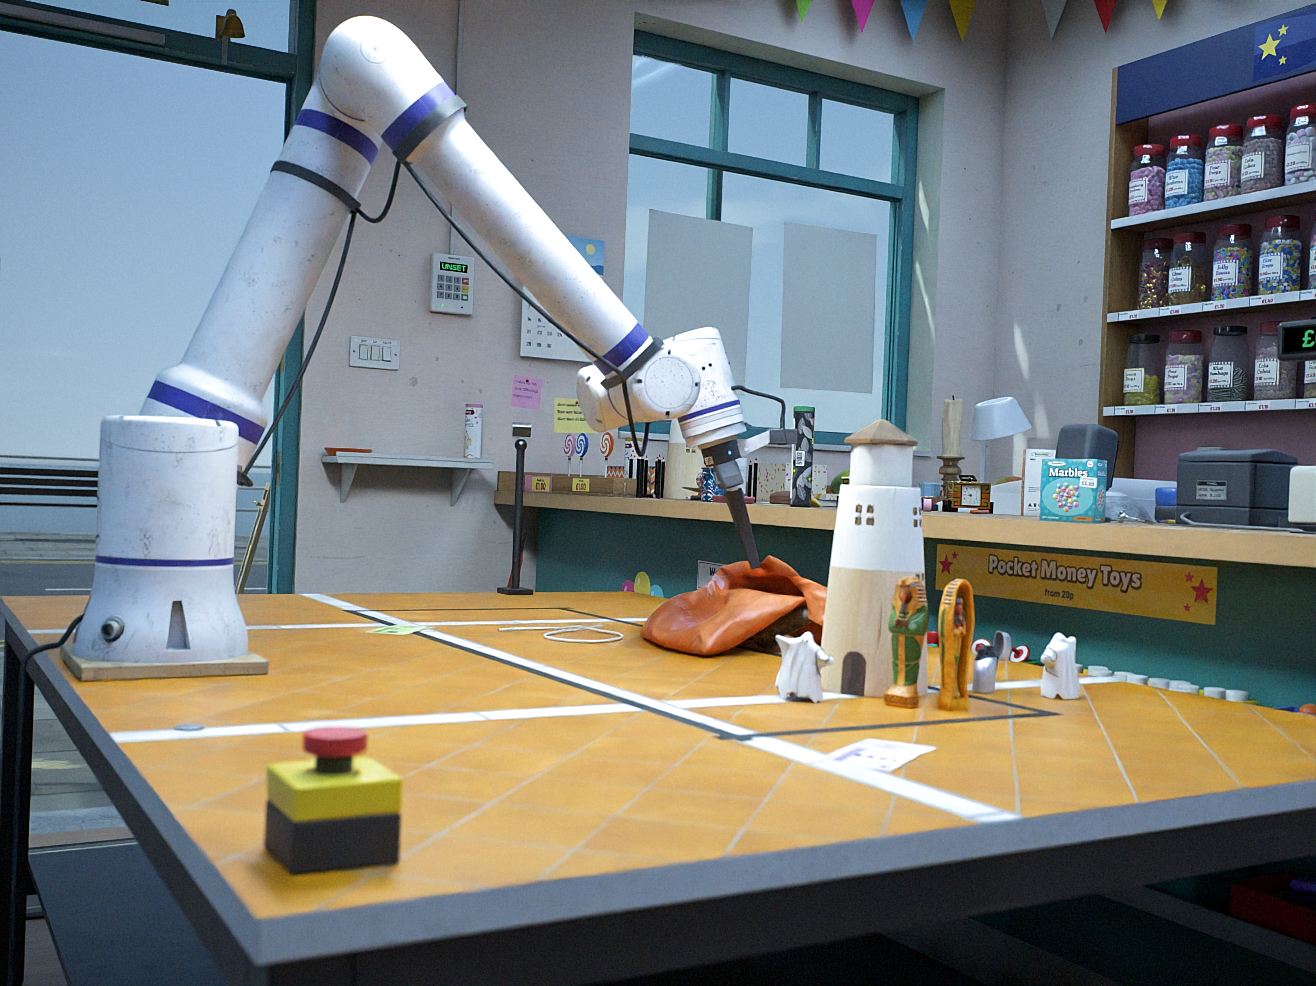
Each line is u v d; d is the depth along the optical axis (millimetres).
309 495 3642
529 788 1032
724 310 4509
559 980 812
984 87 4863
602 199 4078
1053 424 4659
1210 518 2076
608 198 4088
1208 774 1191
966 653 1512
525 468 3969
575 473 4054
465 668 1674
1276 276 3762
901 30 4659
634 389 1773
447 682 1553
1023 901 1017
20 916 2323
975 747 1276
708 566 3125
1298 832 1194
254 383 1763
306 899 741
